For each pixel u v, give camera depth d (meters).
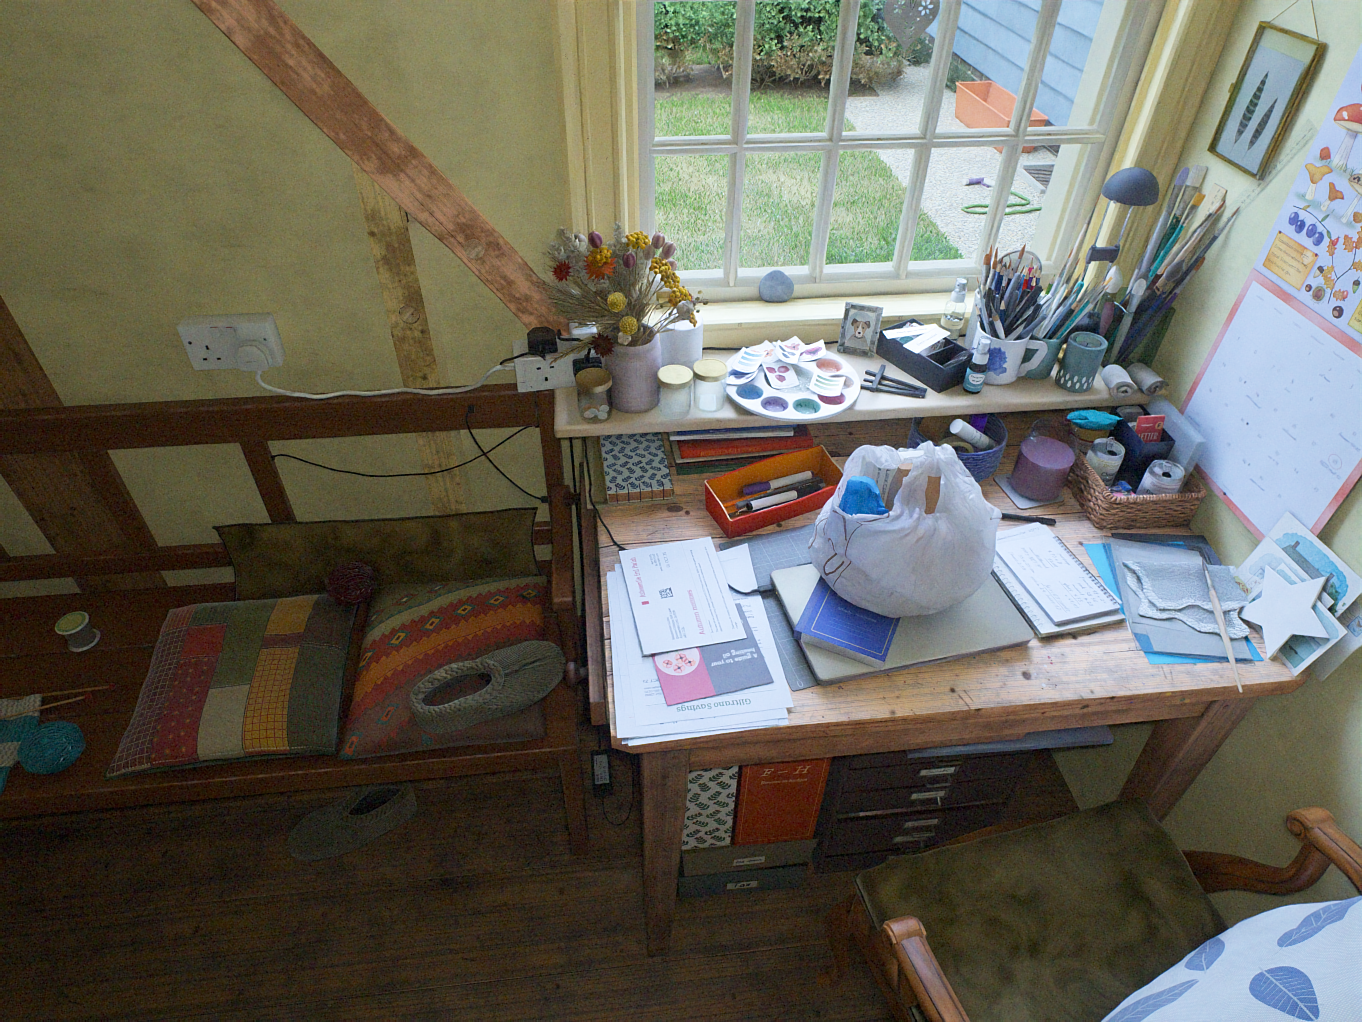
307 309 1.445
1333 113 1.116
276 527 1.646
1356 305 1.101
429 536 1.656
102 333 1.432
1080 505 1.438
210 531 1.736
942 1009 0.939
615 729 1.106
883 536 1.109
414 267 1.405
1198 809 1.467
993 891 1.237
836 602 1.215
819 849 1.678
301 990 1.557
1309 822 1.126
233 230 1.344
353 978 1.573
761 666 1.169
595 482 1.461
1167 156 1.410
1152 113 1.364
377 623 1.532
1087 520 1.417
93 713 1.512
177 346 1.463
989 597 1.250
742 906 1.680
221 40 1.173
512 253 1.406
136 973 1.576
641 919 1.659
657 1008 1.541
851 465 1.194
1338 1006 0.785
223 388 1.525
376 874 1.720
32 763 1.375
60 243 1.328
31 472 1.587
